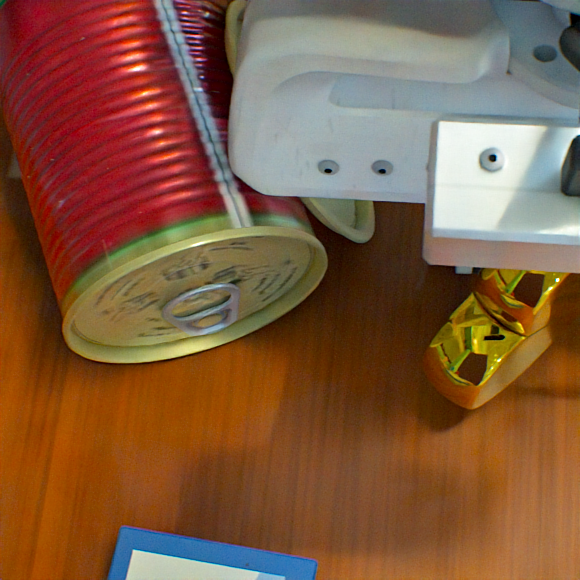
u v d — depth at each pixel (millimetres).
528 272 411
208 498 457
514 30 349
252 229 406
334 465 459
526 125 274
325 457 461
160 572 429
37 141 433
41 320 485
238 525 452
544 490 453
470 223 270
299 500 455
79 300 411
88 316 432
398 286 485
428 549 447
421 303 482
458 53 334
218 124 423
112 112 419
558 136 273
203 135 418
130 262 401
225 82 435
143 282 424
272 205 418
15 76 442
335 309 482
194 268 429
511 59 346
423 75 339
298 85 357
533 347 449
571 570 442
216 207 407
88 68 426
